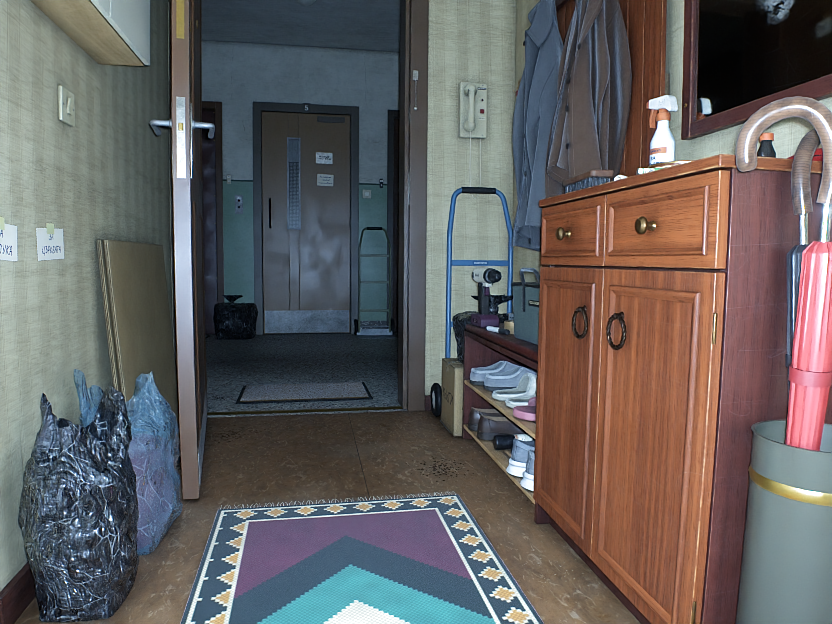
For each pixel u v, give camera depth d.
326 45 5.187
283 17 4.568
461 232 2.665
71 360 1.404
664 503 0.941
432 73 2.574
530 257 2.485
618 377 1.087
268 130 5.240
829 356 0.686
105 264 1.591
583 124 1.614
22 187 1.156
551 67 1.926
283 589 1.200
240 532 1.453
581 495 1.238
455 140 2.621
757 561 0.764
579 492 1.248
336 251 5.451
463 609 1.138
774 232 0.829
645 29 1.541
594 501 1.185
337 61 5.271
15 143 1.124
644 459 1.000
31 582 1.133
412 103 2.559
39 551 1.029
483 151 2.649
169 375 2.124
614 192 1.121
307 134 5.305
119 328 1.619
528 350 1.597
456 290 2.686
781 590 0.732
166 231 2.370
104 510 1.076
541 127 1.918
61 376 1.344
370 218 5.458
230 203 5.218
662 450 0.948
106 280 1.590
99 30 1.338
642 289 0.995
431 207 2.629
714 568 0.864
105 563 1.073
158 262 2.104
